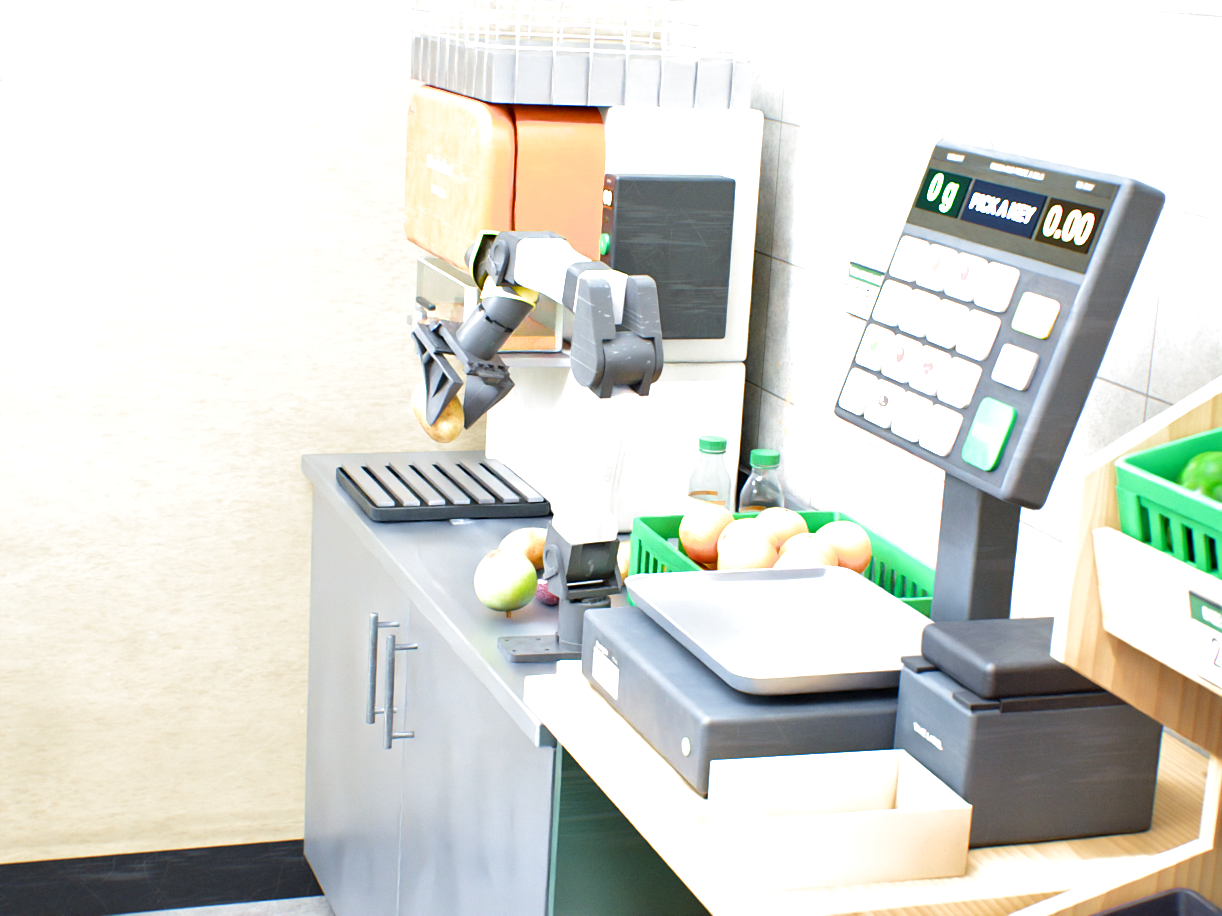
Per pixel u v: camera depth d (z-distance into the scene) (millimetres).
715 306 3071
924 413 2166
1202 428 1780
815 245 3076
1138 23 2311
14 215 3337
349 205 3503
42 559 3479
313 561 3585
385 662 3128
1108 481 1762
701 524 2739
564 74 2992
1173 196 2259
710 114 3060
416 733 2969
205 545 3561
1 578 3465
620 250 3005
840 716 2051
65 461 3453
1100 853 1963
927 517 2787
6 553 3458
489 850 2647
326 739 3524
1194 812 2073
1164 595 1682
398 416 3616
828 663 2121
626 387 2534
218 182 3426
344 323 3547
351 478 3395
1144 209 1985
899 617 2270
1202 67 2206
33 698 3529
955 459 2100
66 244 3373
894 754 2006
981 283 2139
